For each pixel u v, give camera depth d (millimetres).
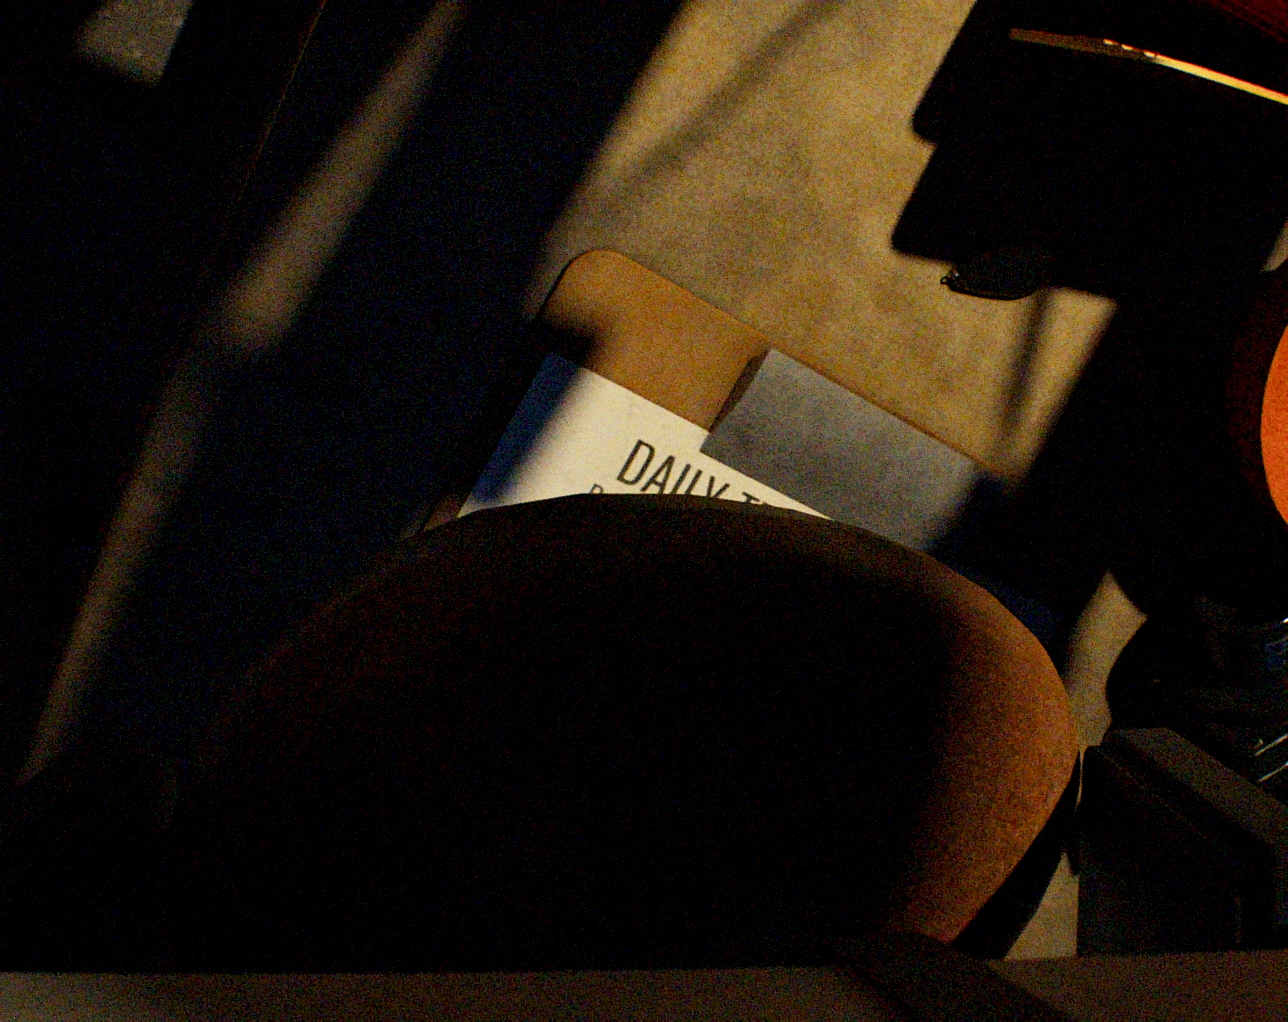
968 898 118
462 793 105
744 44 443
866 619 120
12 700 714
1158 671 578
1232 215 528
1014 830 122
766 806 108
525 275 442
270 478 433
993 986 59
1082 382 527
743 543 122
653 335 459
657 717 108
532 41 420
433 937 104
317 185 411
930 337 499
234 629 444
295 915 106
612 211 445
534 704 108
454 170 424
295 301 419
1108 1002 61
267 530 438
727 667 112
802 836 109
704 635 113
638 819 105
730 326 467
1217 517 571
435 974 67
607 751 107
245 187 408
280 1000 62
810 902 109
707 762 108
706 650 112
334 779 108
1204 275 532
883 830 112
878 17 456
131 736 442
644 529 122
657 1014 60
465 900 103
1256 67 512
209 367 416
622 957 104
